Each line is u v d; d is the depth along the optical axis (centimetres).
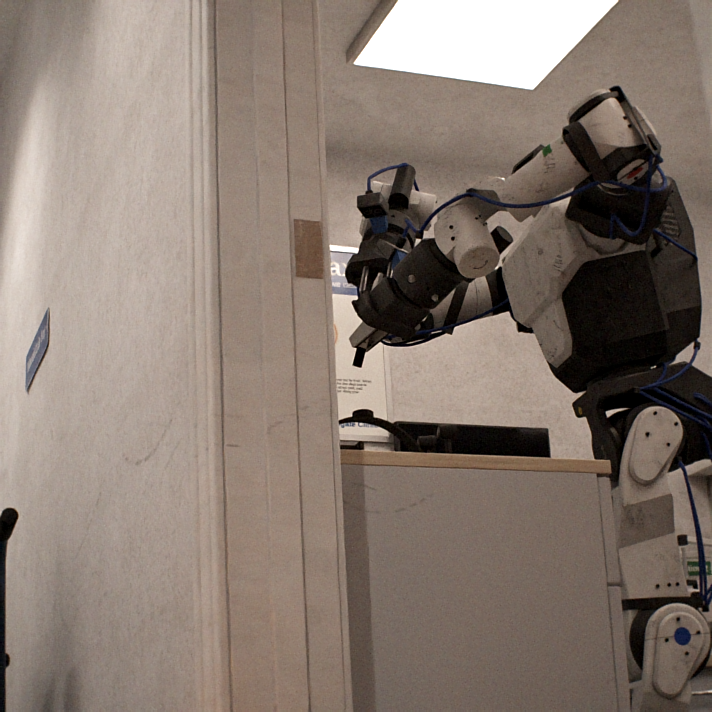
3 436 354.8
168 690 174.3
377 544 170.7
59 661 254.6
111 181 231.5
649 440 241.6
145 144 207.1
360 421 205.0
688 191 516.8
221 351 159.2
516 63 415.2
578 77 433.5
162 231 192.1
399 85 433.9
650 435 241.9
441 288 219.7
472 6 384.6
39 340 298.0
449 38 400.3
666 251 252.6
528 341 475.7
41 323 296.7
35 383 303.3
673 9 397.5
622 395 259.2
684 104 452.5
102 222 236.9
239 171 166.0
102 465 223.6
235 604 150.3
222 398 157.7
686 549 472.1
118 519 209.2
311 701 149.8
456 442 446.7
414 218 250.4
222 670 148.3
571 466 182.8
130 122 219.4
